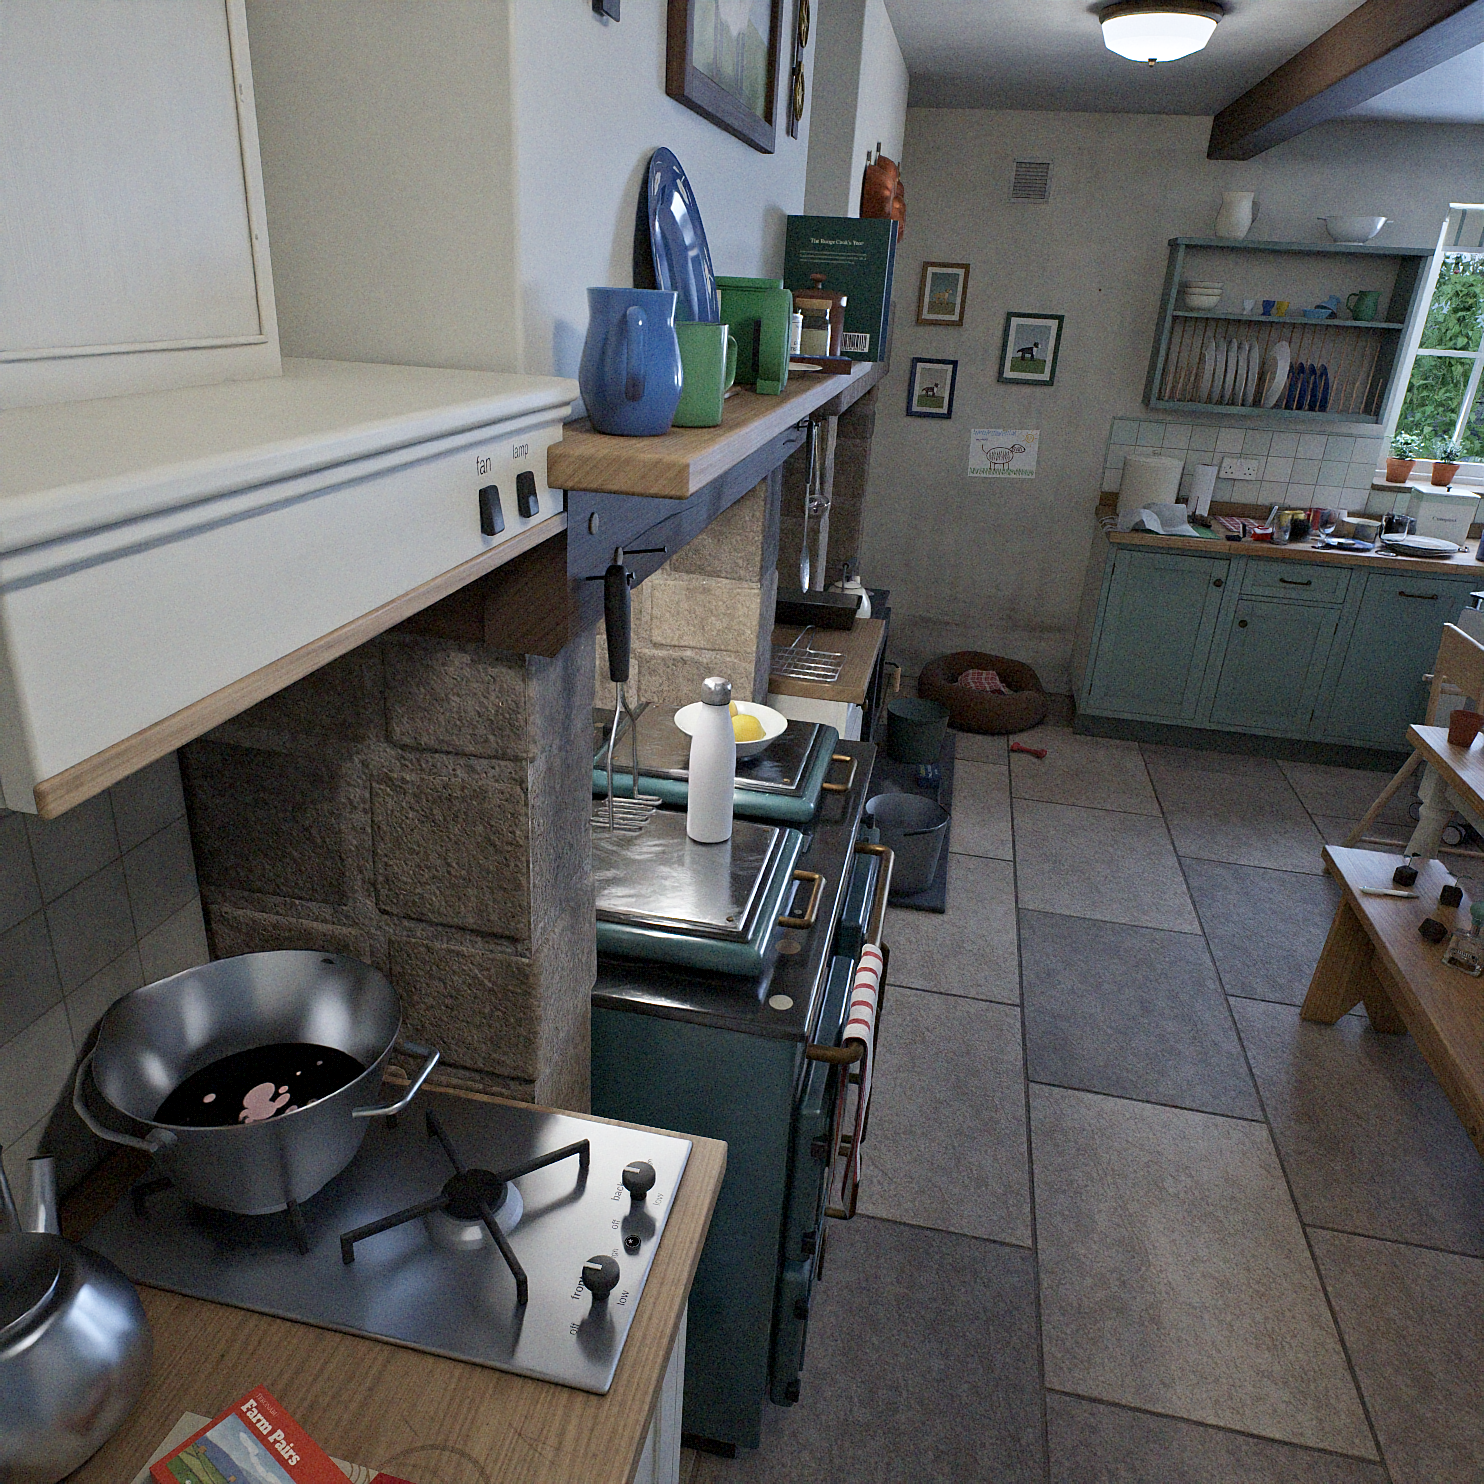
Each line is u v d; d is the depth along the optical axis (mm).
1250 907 3545
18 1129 1012
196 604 504
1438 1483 1827
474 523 785
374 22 856
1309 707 4554
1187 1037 2901
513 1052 1224
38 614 417
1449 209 4365
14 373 581
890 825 3614
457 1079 1262
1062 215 4601
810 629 2973
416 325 938
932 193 4671
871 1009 1551
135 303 658
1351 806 4310
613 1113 1551
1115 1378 1973
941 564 5246
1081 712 4761
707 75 1341
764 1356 1670
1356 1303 2150
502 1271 1018
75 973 1057
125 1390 856
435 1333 955
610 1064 1519
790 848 1763
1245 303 4483
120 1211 1058
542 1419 897
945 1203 2331
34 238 583
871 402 4138
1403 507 4739
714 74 1372
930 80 3954
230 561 524
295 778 1146
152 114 652
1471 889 3735
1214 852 3887
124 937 1117
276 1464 832
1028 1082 2707
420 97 869
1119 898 3555
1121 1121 2591
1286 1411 1932
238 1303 974
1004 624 5291
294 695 1109
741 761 2034
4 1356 791
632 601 2371
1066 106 4336
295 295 950
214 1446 842
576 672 1174
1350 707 4527
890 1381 1946
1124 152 4474
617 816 1126
